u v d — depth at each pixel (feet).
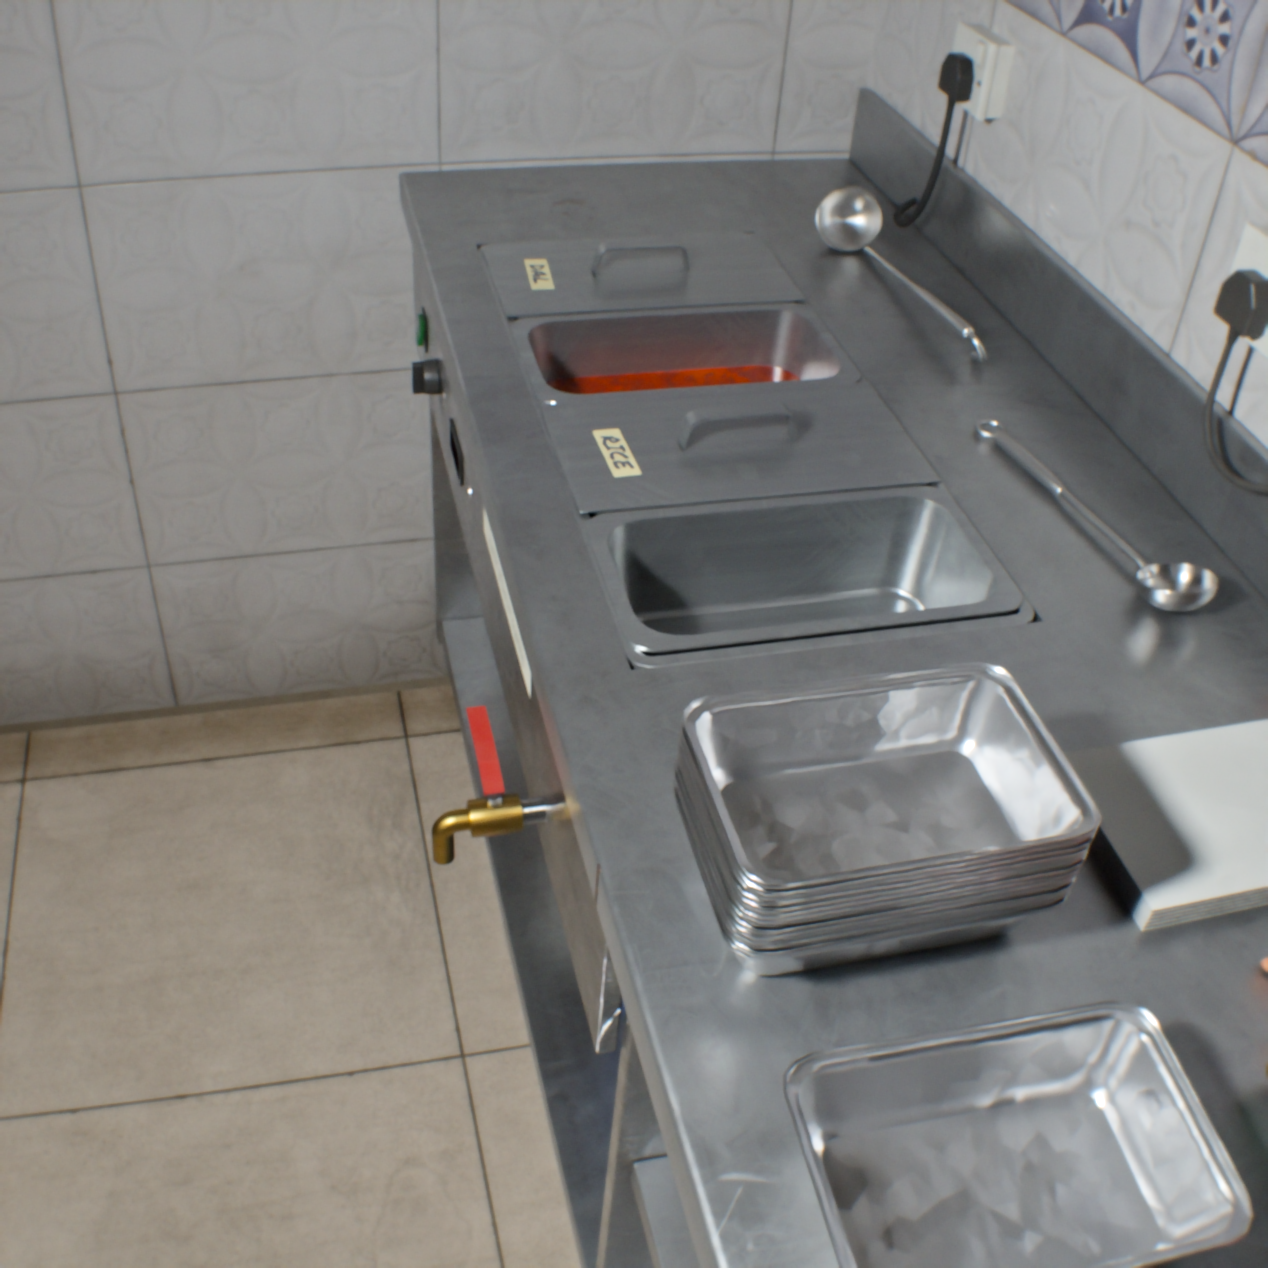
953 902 2.406
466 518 4.726
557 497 3.747
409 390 6.278
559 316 4.559
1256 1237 2.154
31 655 6.739
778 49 5.607
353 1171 5.233
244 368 6.011
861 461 3.941
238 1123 5.361
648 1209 3.444
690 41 5.504
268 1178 5.183
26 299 5.559
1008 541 3.701
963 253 5.009
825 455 3.955
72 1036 5.615
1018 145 4.647
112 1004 5.756
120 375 5.888
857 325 4.652
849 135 5.935
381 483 6.570
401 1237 5.031
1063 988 2.556
